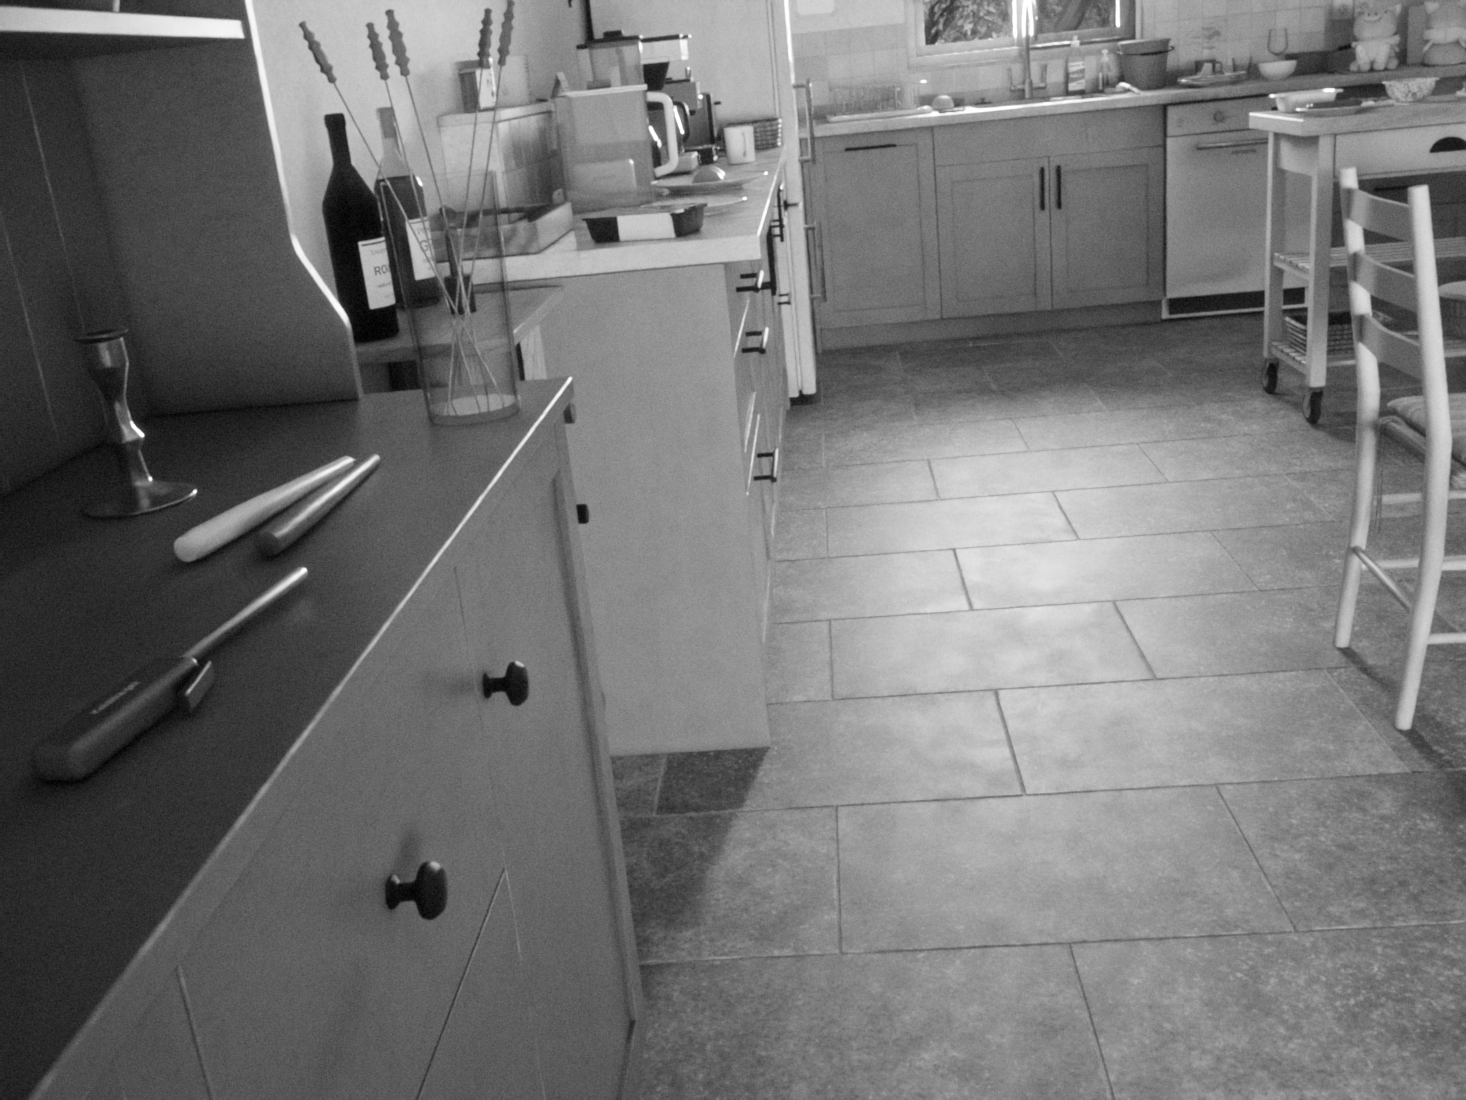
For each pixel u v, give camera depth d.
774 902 2.078
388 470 1.171
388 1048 0.812
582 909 1.423
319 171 2.108
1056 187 5.609
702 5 4.601
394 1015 0.826
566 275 2.293
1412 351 2.250
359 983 0.774
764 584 2.863
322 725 0.717
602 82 2.897
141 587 0.938
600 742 1.545
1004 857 2.133
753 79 4.667
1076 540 3.432
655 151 3.471
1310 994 1.768
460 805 0.993
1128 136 5.530
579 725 1.476
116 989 0.505
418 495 1.088
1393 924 1.885
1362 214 2.332
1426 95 4.088
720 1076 1.731
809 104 4.716
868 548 3.517
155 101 1.375
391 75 2.504
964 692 2.687
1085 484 3.840
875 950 1.944
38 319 1.280
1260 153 5.505
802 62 6.051
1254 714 2.489
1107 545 3.372
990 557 3.372
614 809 1.601
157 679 0.727
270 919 0.666
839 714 2.649
